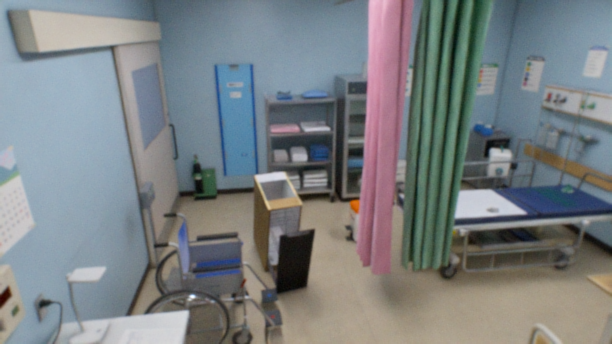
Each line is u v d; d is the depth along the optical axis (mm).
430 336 2877
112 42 2798
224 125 5079
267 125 4615
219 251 3006
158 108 4253
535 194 3747
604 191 3932
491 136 5147
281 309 3165
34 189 1874
